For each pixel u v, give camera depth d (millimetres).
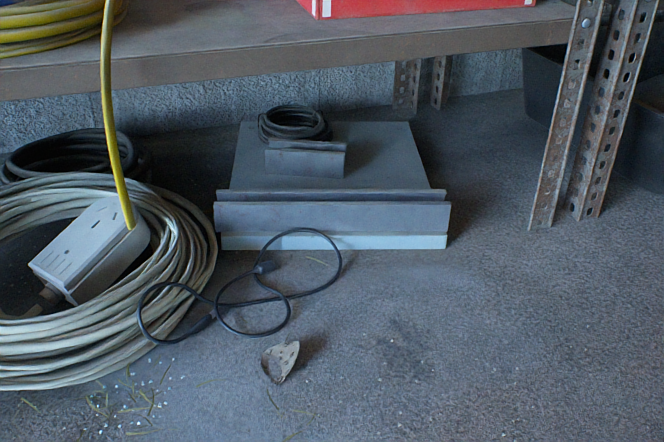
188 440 612
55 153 1043
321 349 718
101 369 660
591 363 710
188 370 687
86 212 793
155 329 732
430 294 804
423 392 669
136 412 638
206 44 651
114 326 677
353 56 699
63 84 609
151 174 1022
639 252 892
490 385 680
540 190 897
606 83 858
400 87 1270
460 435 625
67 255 751
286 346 712
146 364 693
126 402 649
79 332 670
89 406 643
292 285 812
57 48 630
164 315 748
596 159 902
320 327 748
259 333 737
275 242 869
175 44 649
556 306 791
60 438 610
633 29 811
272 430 624
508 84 1390
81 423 626
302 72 1209
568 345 733
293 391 666
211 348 715
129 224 674
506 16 766
